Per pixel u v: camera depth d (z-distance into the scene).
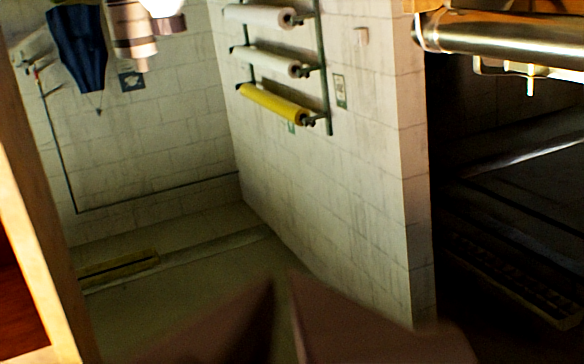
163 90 5.184
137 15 0.635
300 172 3.963
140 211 5.432
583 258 3.971
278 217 4.758
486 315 3.528
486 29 0.702
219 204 5.720
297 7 3.293
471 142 6.423
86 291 4.466
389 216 2.890
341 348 0.074
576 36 0.584
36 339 0.586
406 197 2.720
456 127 6.565
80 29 4.712
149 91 5.140
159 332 3.829
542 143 6.094
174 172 5.446
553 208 4.728
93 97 4.977
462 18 0.747
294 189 4.180
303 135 3.724
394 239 2.905
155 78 5.127
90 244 5.277
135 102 5.122
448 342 0.073
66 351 0.545
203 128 5.428
